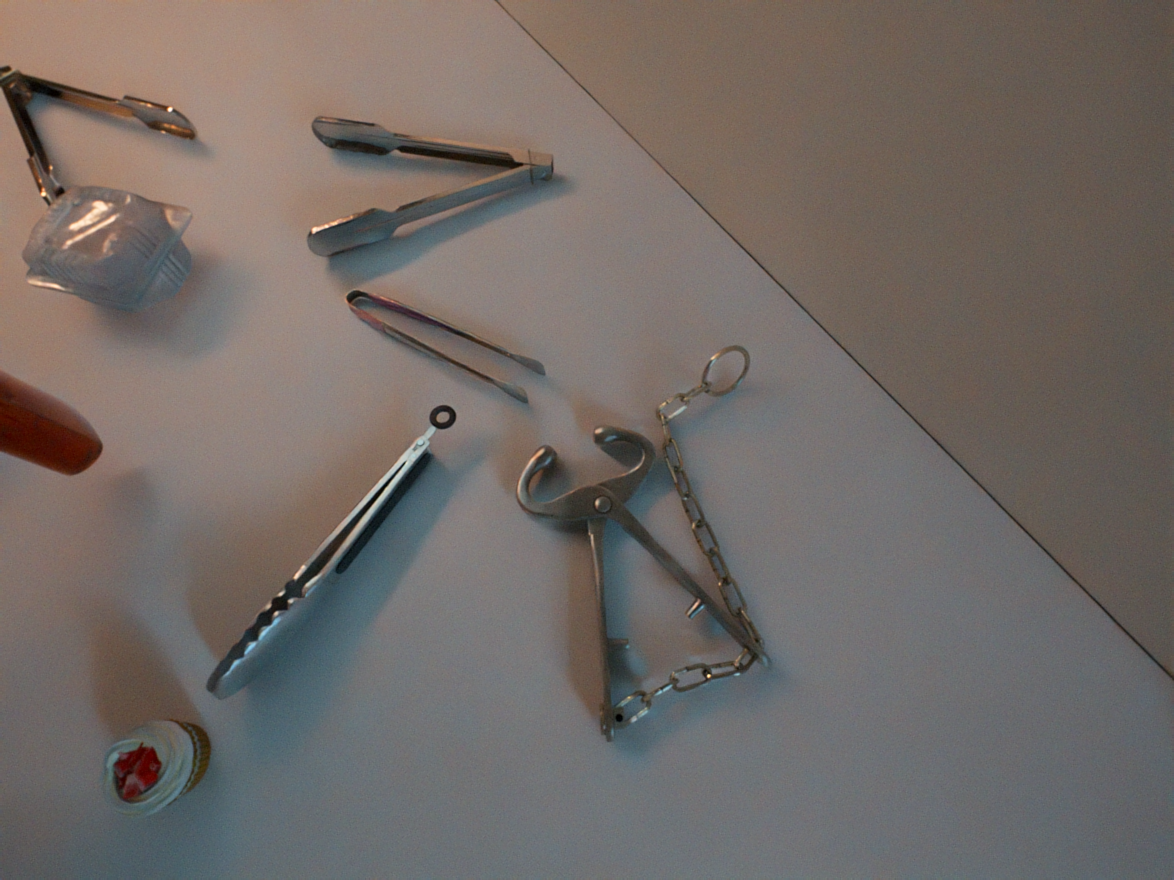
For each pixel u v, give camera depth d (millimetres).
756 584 497
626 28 599
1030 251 380
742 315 601
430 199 626
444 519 520
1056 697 462
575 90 730
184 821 432
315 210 657
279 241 640
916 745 450
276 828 430
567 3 662
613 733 430
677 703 462
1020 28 319
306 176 677
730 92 526
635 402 563
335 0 800
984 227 397
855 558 505
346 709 461
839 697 463
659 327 596
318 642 480
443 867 421
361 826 431
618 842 426
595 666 472
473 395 567
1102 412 398
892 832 428
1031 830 428
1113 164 317
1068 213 349
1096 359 382
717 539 512
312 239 599
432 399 565
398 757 448
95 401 566
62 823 432
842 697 463
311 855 424
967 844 425
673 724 456
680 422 555
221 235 644
